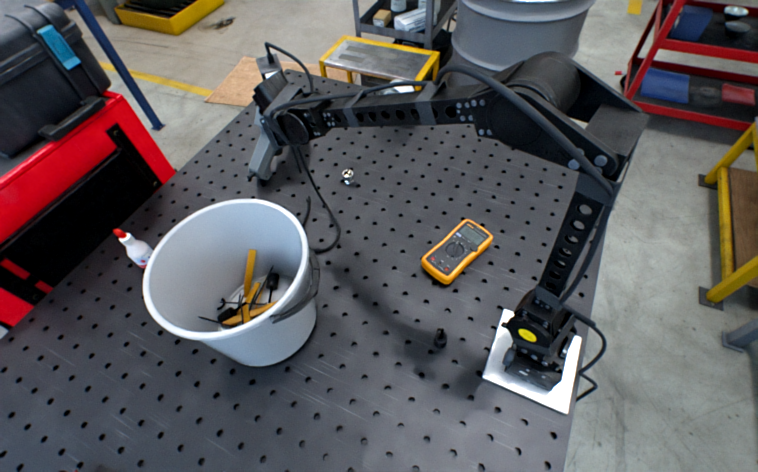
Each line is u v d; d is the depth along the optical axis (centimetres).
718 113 217.3
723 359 152.9
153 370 79.8
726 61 269.8
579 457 136.2
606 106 38.0
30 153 91.5
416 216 99.8
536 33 167.3
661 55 278.6
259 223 77.4
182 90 287.0
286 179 110.4
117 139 105.1
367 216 100.7
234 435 71.7
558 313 60.2
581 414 144.2
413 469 67.9
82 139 97.4
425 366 77.2
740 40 196.0
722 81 234.1
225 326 84.2
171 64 309.9
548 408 71.4
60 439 73.0
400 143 116.7
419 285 87.9
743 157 215.7
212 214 73.5
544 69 36.0
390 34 216.2
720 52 187.0
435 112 50.0
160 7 338.6
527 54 175.0
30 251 91.7
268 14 352.2
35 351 83.8
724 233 172.0
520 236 94.3
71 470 69.8
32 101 89.0
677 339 158.5
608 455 136.1
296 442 70.4
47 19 86.2
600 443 138.4
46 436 73.9
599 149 33.7
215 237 77.2
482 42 179.0
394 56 208.5
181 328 64.0
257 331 62.3
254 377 77.8
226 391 76.5
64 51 90.1
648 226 192.1
